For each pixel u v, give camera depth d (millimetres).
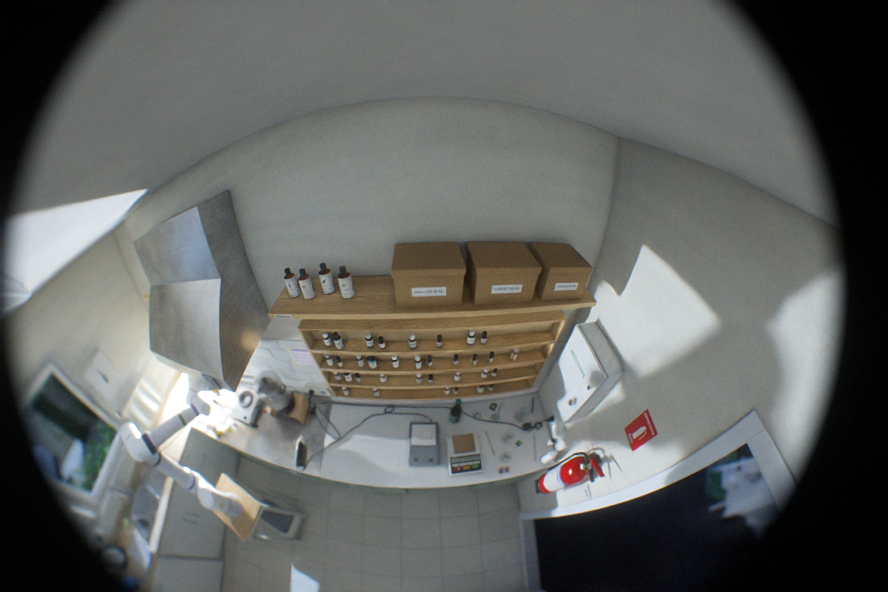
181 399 1129
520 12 78
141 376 780
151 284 658
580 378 809
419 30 137
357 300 784
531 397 1424
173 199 615
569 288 724
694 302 329
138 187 270
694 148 173
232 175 632
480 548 984
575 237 821
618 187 650
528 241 837
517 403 1402
